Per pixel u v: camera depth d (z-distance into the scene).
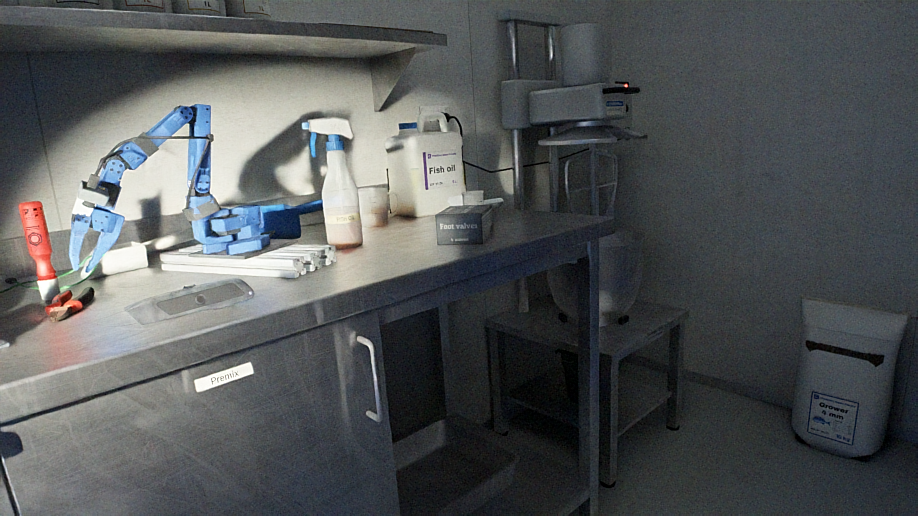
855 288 1.792
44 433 0.565
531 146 2.010
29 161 1.012
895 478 1.574
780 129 1.870
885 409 1.606
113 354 0.581
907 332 1.700
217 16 0.994
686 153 2.143
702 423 1.985
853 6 1.630
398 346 1.702
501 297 2.003
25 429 0.552
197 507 0.692
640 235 1.808
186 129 1.204
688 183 2.162
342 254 1.021
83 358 0.572
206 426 0.688
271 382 0.743
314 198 1.419
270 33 1.066
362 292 0.791
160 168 1.178
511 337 2.071
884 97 1.623
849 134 1.716
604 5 2.213
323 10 1.389
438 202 1.438
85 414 0.591
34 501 0.564
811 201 1.843
